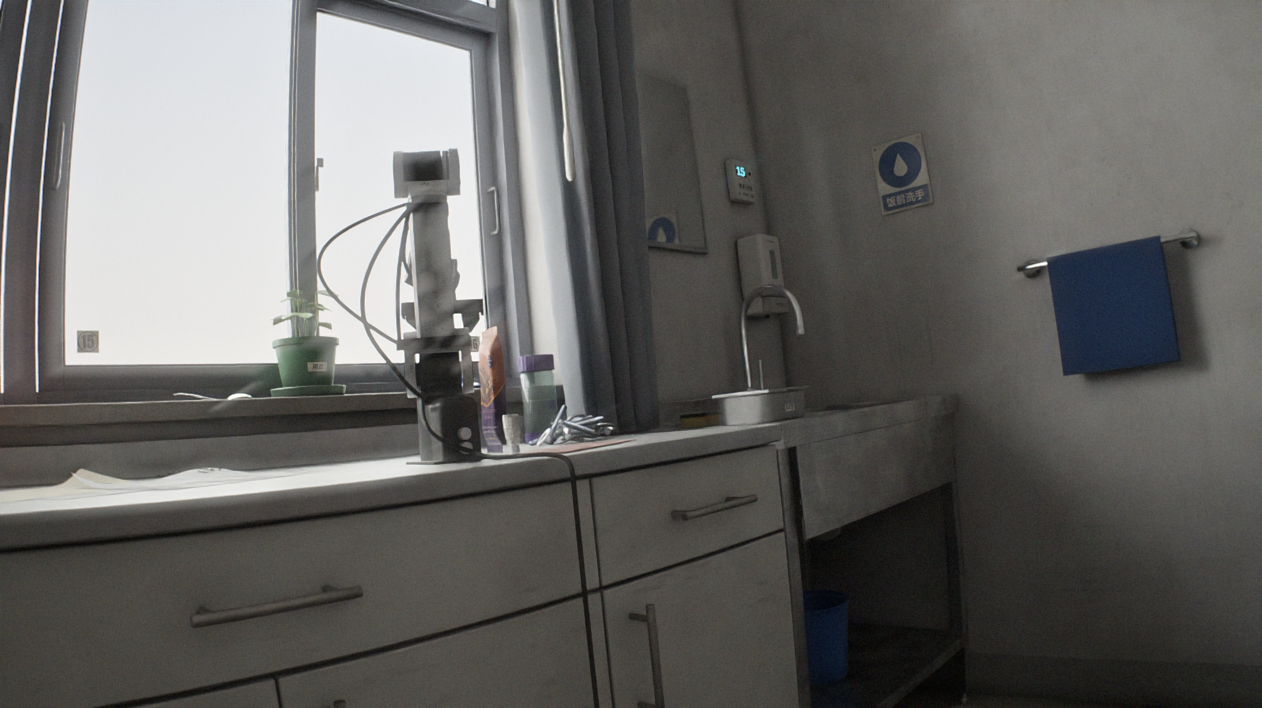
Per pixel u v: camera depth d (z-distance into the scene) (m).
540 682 0.879
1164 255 1.615
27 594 0.524
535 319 1.838
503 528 0.882
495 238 1.873
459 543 0.837
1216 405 1.521
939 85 2.031
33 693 0.510
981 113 1.946
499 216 1.840
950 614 1.972
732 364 2.201
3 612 0.507
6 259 1.067
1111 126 1.700
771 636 1.207
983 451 1.934
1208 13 1.515
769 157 2.441
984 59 1.935
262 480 0.867
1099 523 1.705
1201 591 1.514
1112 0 1.679
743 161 2.410
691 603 1.085
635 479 1.046
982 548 1.921
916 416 1.748
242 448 1.200
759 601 1.198
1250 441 1.461
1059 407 1.794
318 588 0.713
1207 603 1.502
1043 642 1.781
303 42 1.534
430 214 0.997
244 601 0.658
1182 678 1.523
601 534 0.987
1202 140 1.543
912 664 1.712
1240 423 1.479
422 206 0.988
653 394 1.690
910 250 2.098
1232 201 1.498
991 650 1.880
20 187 1.094
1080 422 1.754
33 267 1.098
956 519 1.897
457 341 1.028
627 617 0.994
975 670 1.906
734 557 1.170
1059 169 1.799
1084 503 1.736
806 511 1.371
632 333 1.647
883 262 2.157
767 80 2.447
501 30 1.928
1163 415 1.609
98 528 0.568
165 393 1.238
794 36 2.372
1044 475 1.813
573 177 1.571
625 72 1.787
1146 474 1.630
